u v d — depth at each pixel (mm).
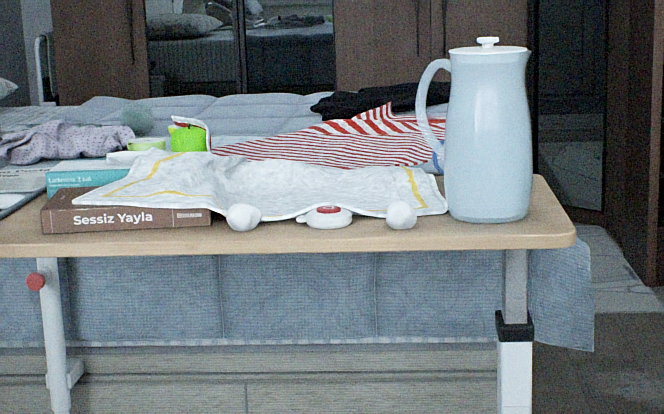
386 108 2744
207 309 1857
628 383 2950
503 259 1494
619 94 4217
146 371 1899
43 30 5453
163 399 1909
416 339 1866
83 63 4900
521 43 4759
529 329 1485
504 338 1490
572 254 1778
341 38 4803
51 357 1808
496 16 4739
